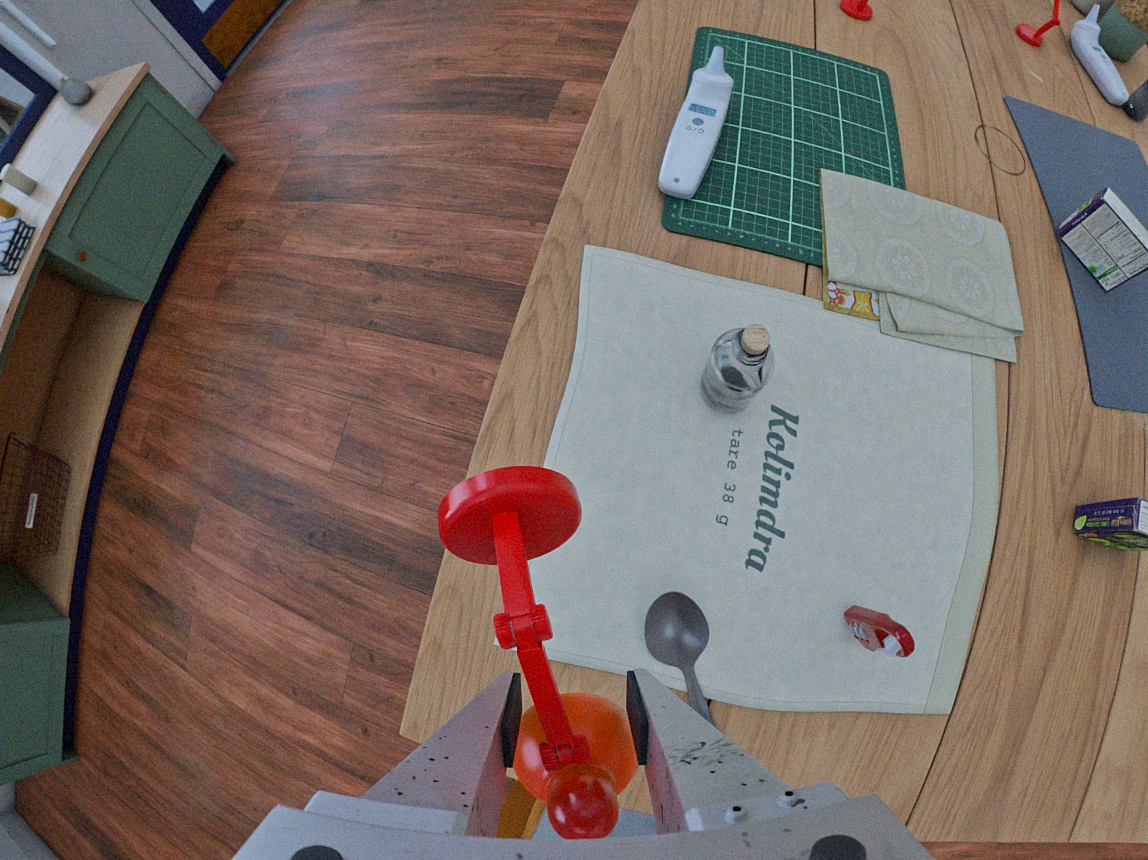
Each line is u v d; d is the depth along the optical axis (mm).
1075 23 369
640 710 116
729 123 404
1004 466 324
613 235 394
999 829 257
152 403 1349
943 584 312
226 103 1630
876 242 359
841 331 358
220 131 1586
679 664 325
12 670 920
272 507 1220
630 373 370
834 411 348
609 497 356
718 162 396
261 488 1235
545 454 367
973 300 341
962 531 317
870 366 350
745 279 376
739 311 370
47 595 1174
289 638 1149
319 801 59
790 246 374
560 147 1326
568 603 345
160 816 1073
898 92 399
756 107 405
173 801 1081
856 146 387
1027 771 265
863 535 329
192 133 1257
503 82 1411
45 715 1025
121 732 1145
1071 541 299
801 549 334
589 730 127
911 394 343
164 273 1416
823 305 363
